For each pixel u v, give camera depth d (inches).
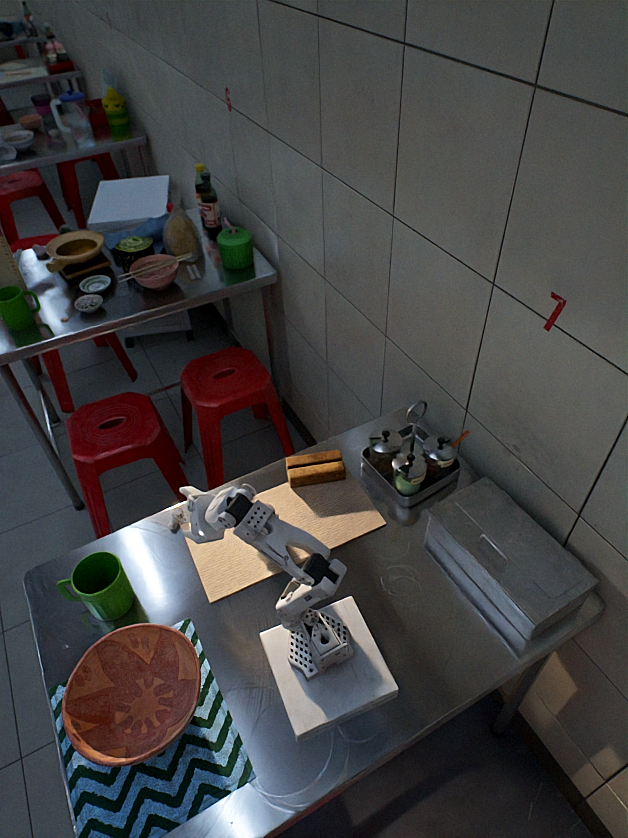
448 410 49.02
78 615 39.77
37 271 74.15
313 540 31.22
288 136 57.28
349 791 56.81
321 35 45.65
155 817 31.02
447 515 41.37
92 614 39.78
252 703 35.18
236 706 35.09
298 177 58.63
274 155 61.93
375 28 39.47
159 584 41.23
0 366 63.76
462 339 43.51
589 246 30.41
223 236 70.51
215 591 40.48
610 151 27.42
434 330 46.48
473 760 58.32
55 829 55.51
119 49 106.33
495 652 36.83
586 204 29.65
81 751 30.38
